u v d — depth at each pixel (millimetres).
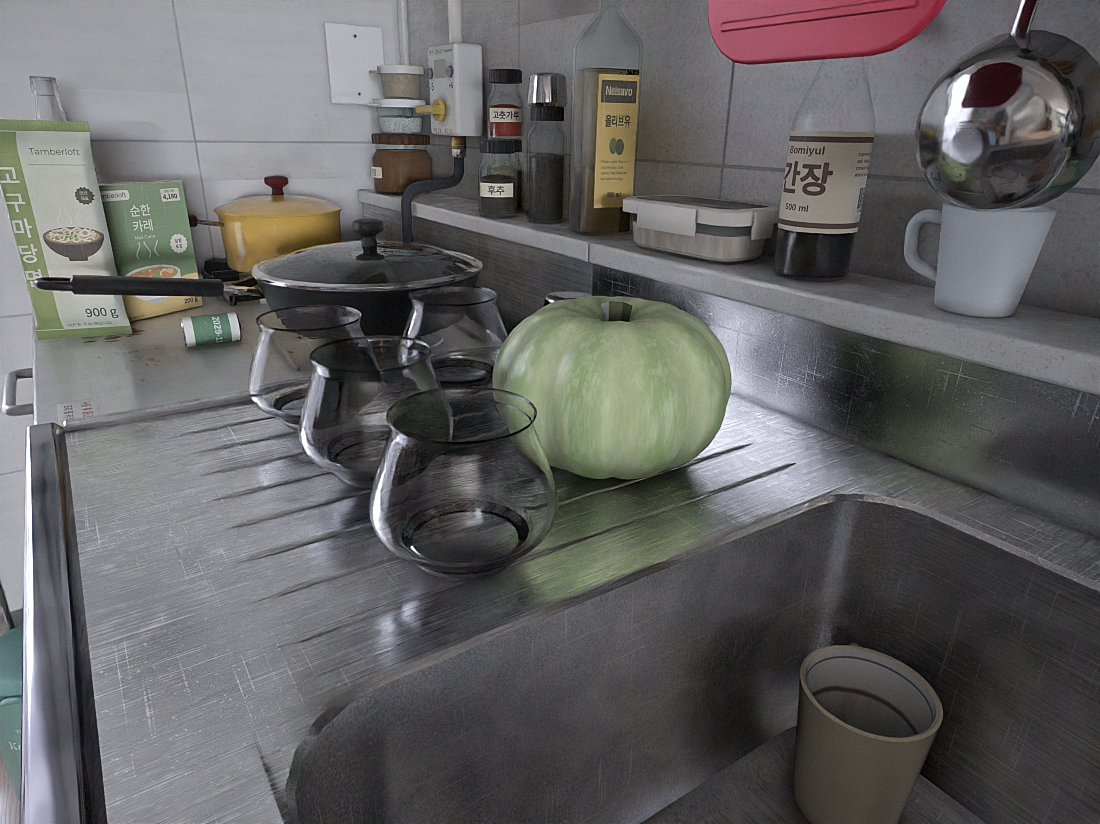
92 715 286
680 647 425
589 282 793
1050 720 415
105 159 1095
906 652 484
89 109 1065
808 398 579
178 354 793
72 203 781
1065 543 420
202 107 1143
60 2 1011
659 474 493
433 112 1064
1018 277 469
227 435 541
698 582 416
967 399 474
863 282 590
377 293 706
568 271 823
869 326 514
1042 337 440
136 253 899
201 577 374
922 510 457
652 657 412
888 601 486
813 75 632
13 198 763
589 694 390
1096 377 405
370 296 708
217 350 809
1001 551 421
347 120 1270
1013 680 428
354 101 1260
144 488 462
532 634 352
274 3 1153
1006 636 427
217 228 1209
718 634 443
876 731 479
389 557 391
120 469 486
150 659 317
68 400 659
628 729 420
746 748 498
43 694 289
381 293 707
